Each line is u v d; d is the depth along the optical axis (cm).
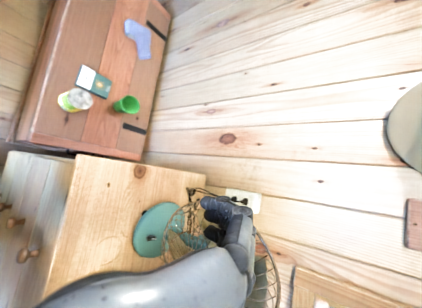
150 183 50.7
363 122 49.2
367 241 44.3
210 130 78.6
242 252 10.7
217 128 77.0
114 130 83.9
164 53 110.2
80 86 70.6
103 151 80.7
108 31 78.9
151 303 7.7
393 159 44.5
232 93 75.7
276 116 63.2
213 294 8.9
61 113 67.6
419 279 39.0
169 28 112.3
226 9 87.1
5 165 82.6
